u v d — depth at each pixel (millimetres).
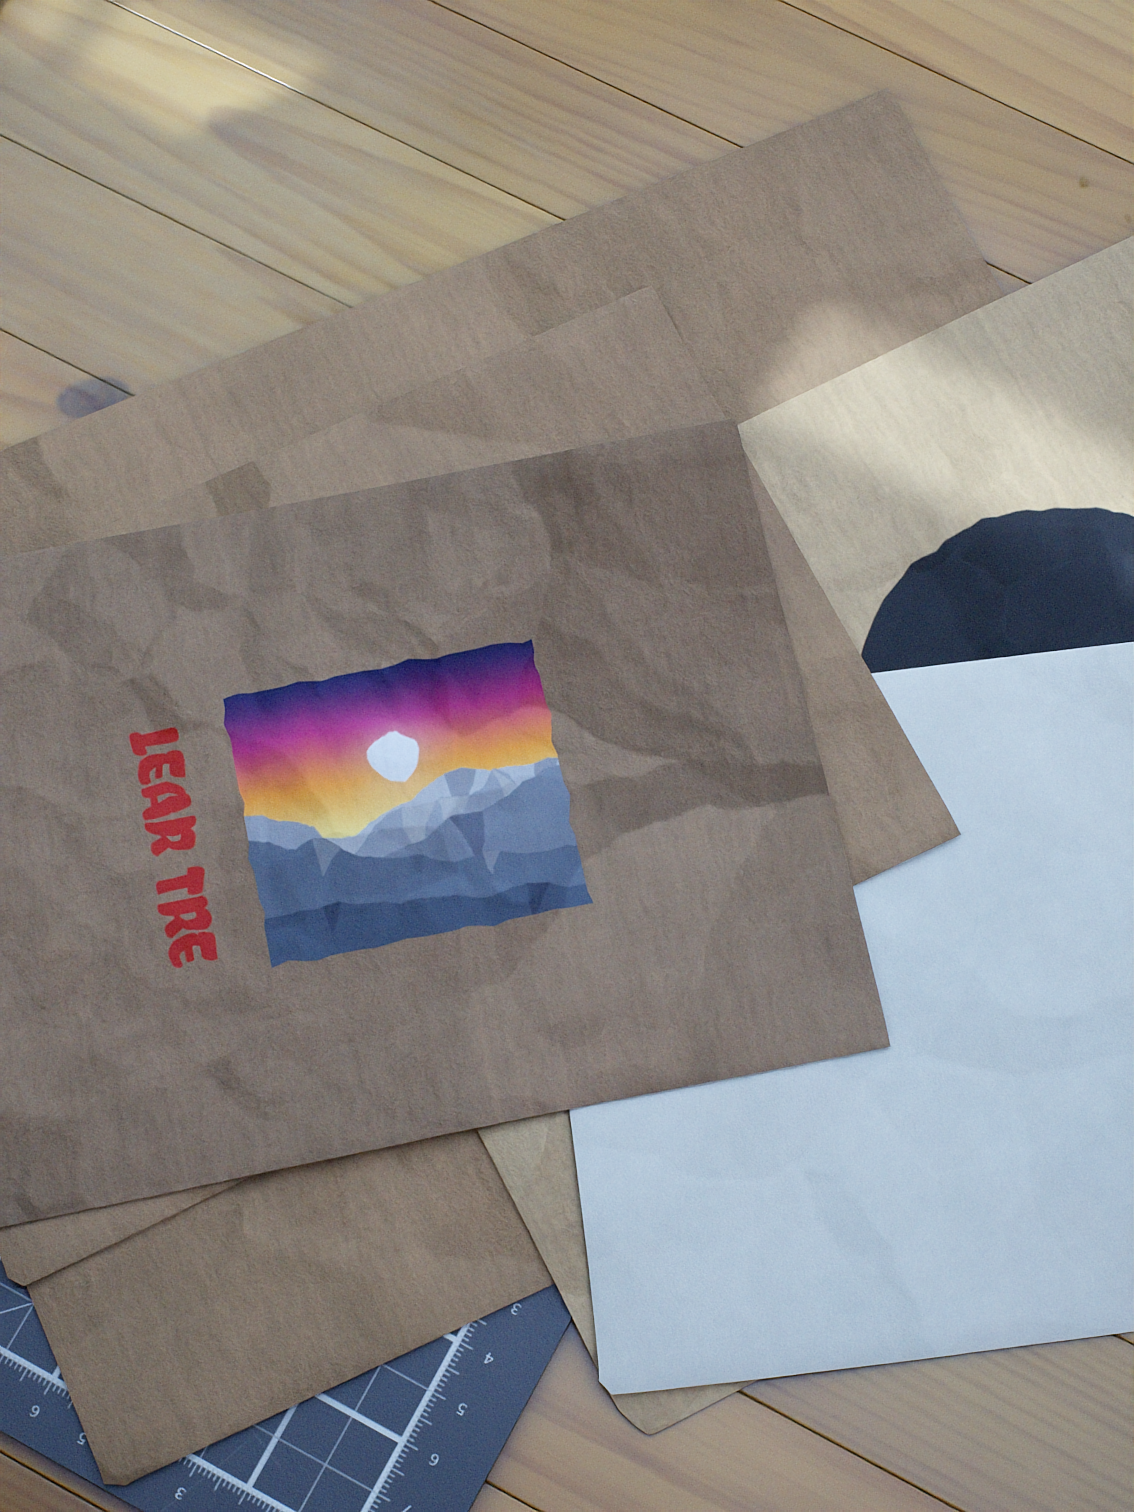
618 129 792
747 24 803
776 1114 703
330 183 786
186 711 734
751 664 737
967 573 749
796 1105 704
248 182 786
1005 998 713
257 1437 679
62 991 709
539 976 710
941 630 744
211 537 748
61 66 797
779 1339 687
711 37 802
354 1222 694
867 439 760
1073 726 735
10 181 786
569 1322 690
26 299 775
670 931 715
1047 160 790
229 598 743
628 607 742
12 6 803
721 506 751
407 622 741
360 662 737
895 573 749
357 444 758
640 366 766
